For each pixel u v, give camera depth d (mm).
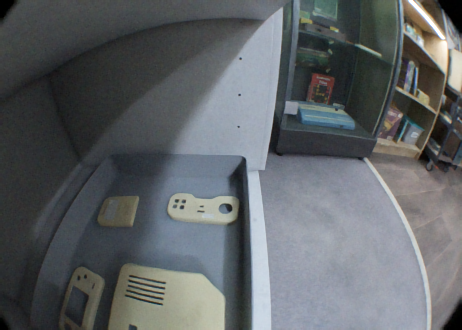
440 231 277
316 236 417
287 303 287
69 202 297
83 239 231
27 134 187
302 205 506
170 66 240
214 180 359
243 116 300
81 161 394
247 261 196
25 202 183
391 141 701
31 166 208
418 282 189
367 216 445
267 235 433
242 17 174
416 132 685
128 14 94
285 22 584
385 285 248
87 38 117
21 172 176
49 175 269
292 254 384
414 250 287
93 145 354
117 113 298
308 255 376
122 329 111
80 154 377
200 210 286
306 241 409
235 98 277
